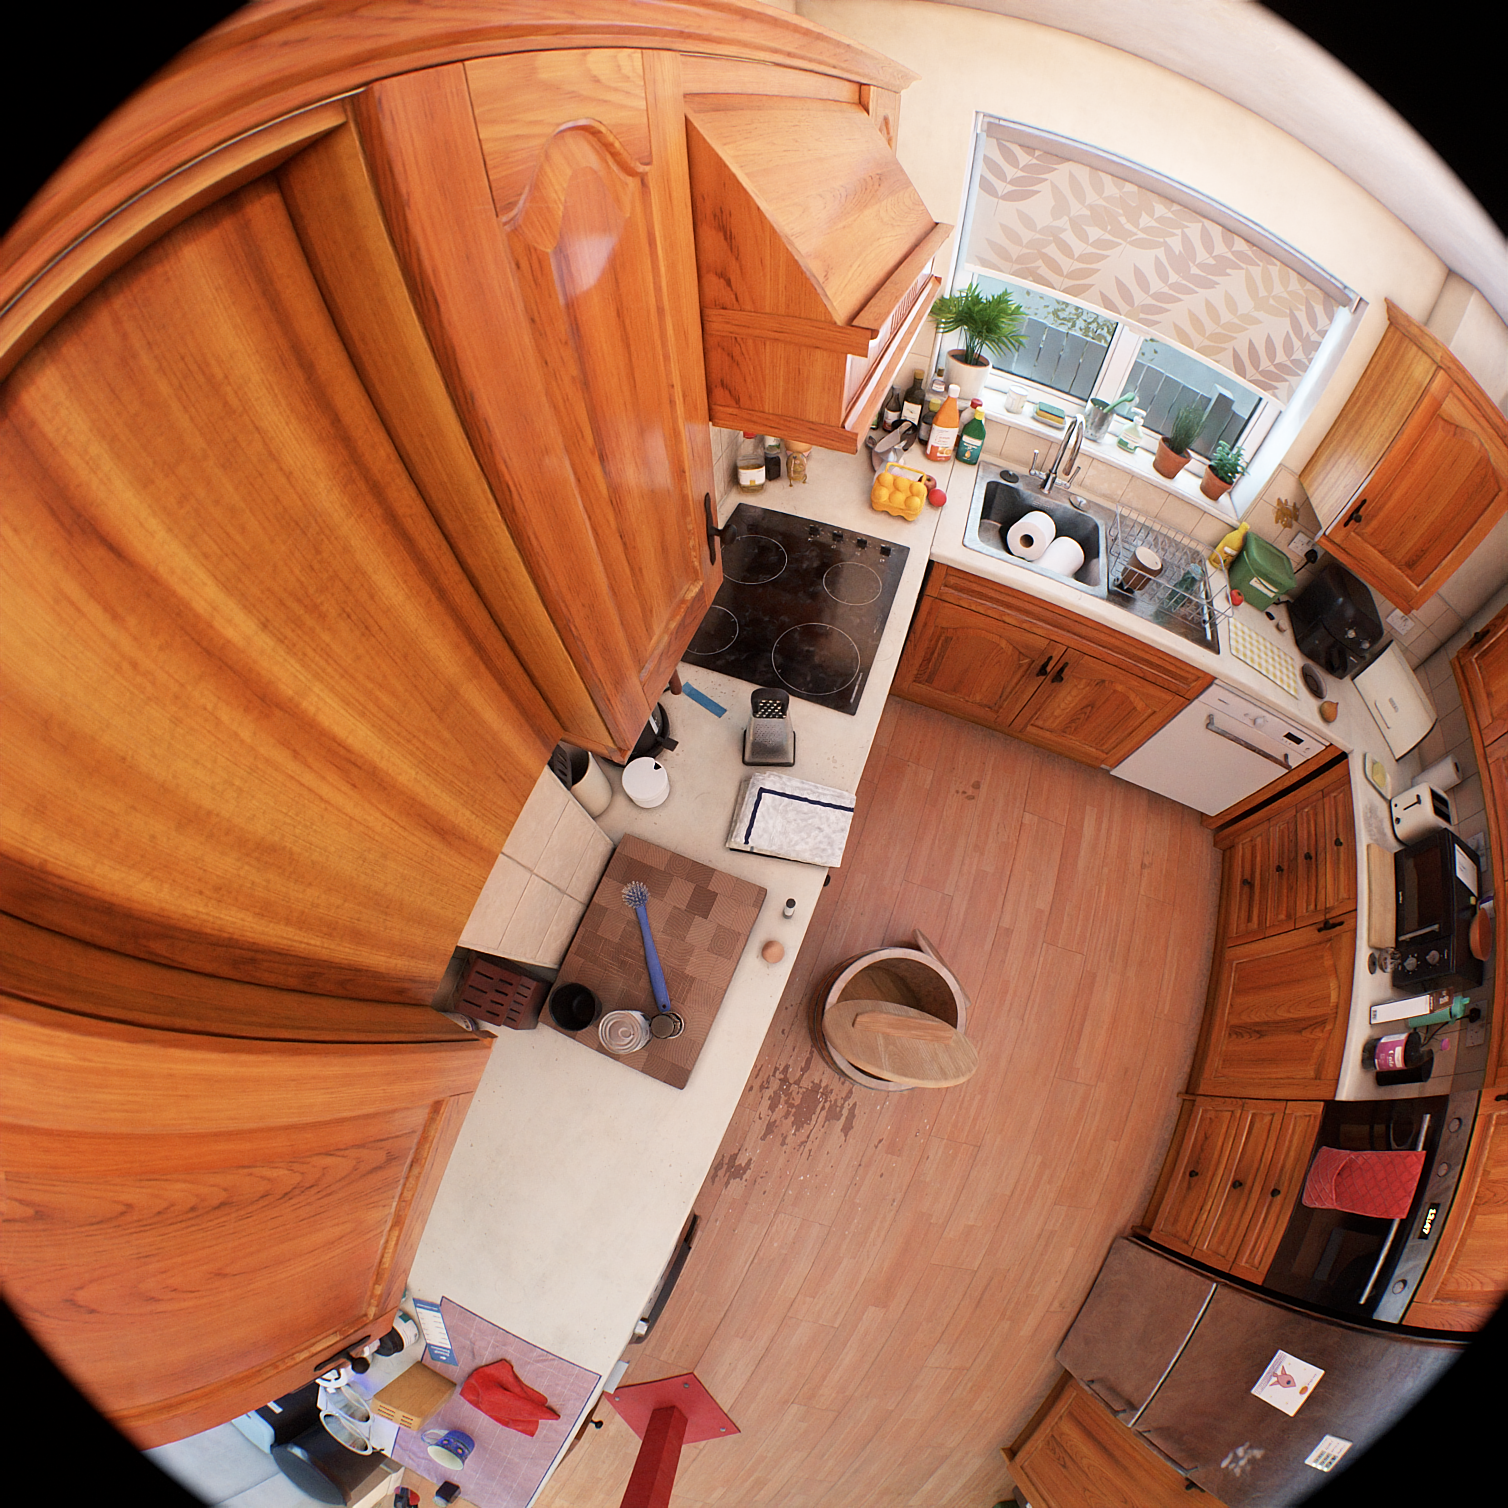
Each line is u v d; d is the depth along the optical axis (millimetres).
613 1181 872
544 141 173
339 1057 312
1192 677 1427
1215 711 1480
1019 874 2007
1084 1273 1323
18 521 75
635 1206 851
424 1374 584
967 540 1485
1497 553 592
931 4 341
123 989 164
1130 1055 1690
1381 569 896
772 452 1503
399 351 231
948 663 1908
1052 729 1982
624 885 1073
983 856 2041
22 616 96
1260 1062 1220
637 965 1010
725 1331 1328
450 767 521
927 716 2286
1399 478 656
